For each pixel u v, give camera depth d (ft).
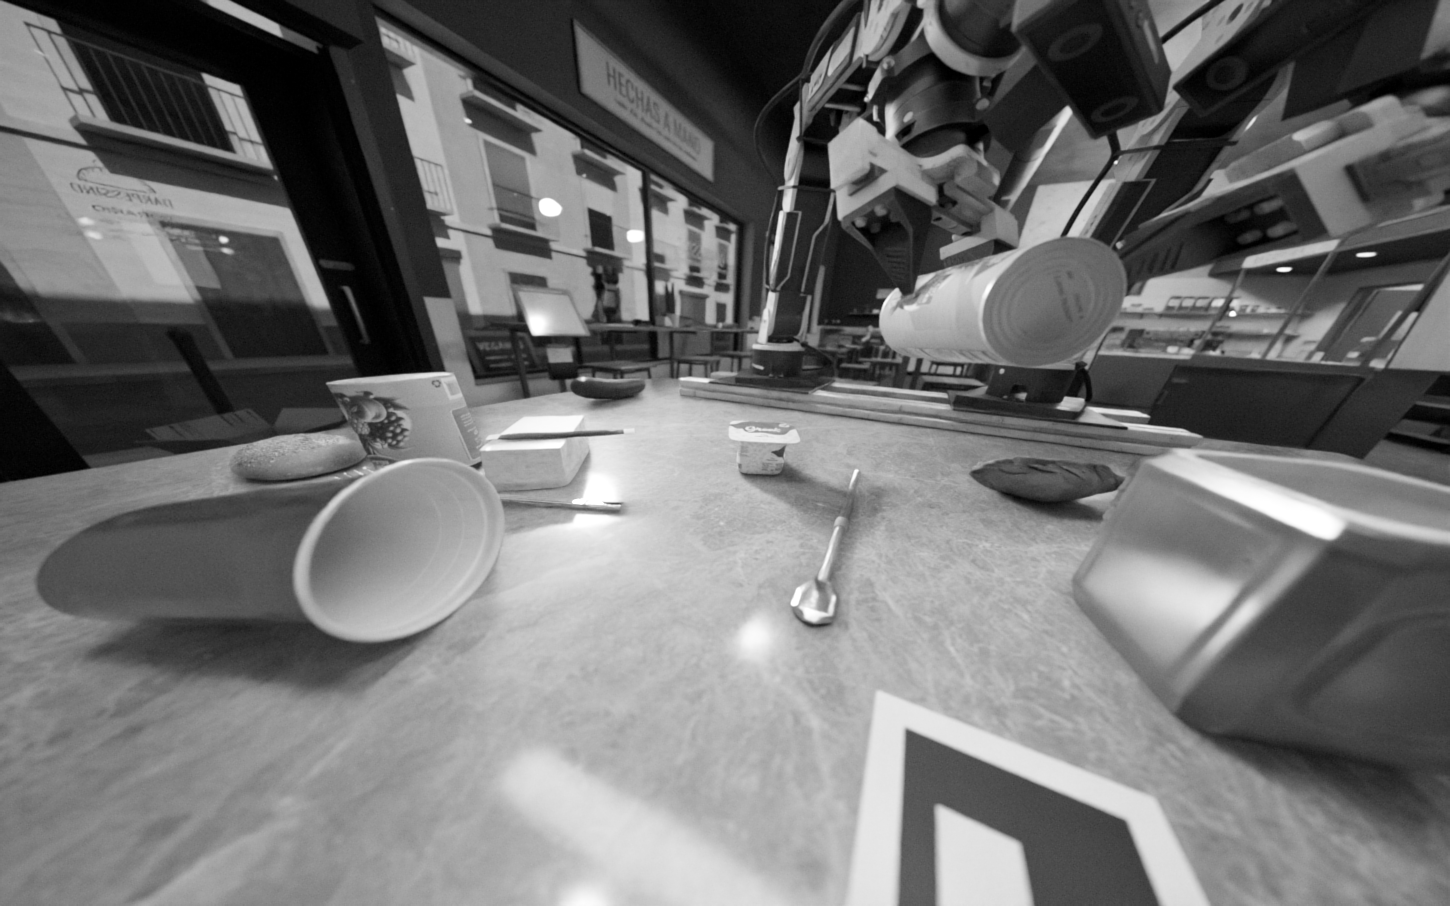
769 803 0.348
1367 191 0.452
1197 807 0.359
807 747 0.396
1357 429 9.177
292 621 0.418
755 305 16.184
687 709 0.430
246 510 0.449
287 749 0.375
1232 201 0.510
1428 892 0.308
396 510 0.650
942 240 22.633
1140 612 0.486
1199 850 0.328
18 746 0.368
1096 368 16.174
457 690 0.441
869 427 1.724
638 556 0.707
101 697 0.417
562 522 0.814
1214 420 10.208
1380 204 0.483
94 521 0.747
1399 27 0.461
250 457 0.919
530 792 0.349
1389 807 0.365
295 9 3.730
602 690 0.448
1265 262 12.367
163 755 0.366
